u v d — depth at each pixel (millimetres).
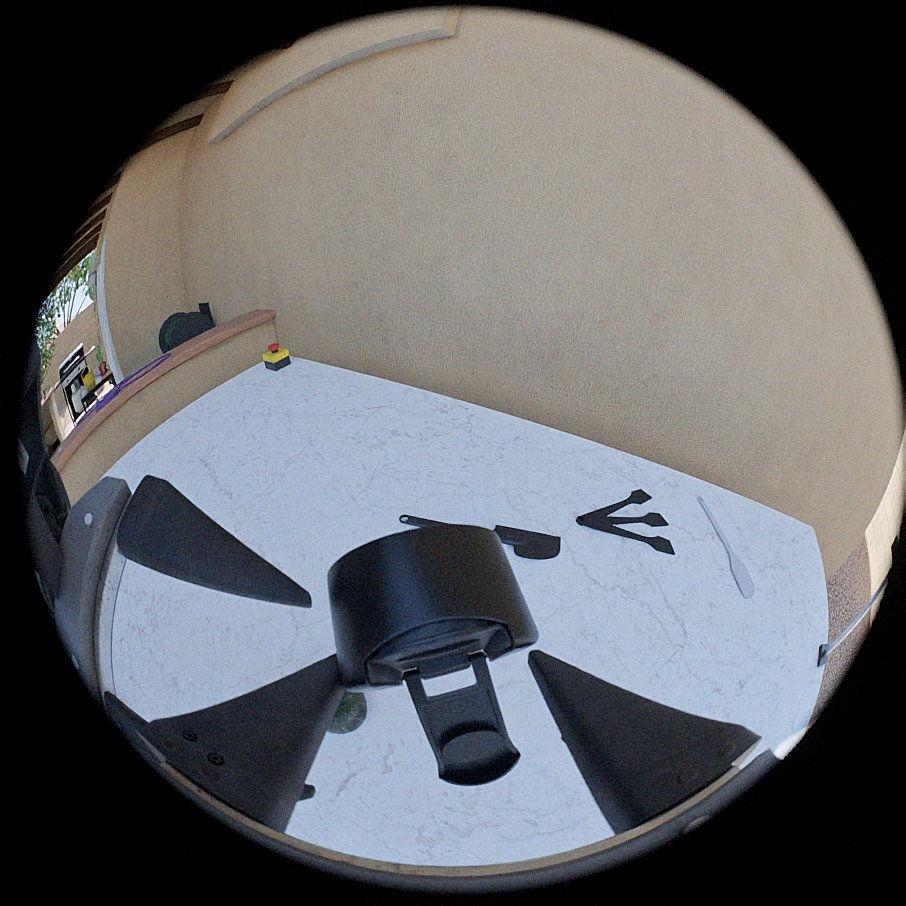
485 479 570
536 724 259
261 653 290
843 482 498
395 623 67
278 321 1250
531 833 130
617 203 539
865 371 266
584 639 343
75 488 439
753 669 247
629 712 51
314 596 369
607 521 497
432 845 115
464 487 551
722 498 551
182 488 479
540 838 119
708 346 637
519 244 709
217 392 780
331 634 331
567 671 79
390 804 167
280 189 812
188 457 551
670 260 565
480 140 549
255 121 561
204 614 307
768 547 434
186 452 563
